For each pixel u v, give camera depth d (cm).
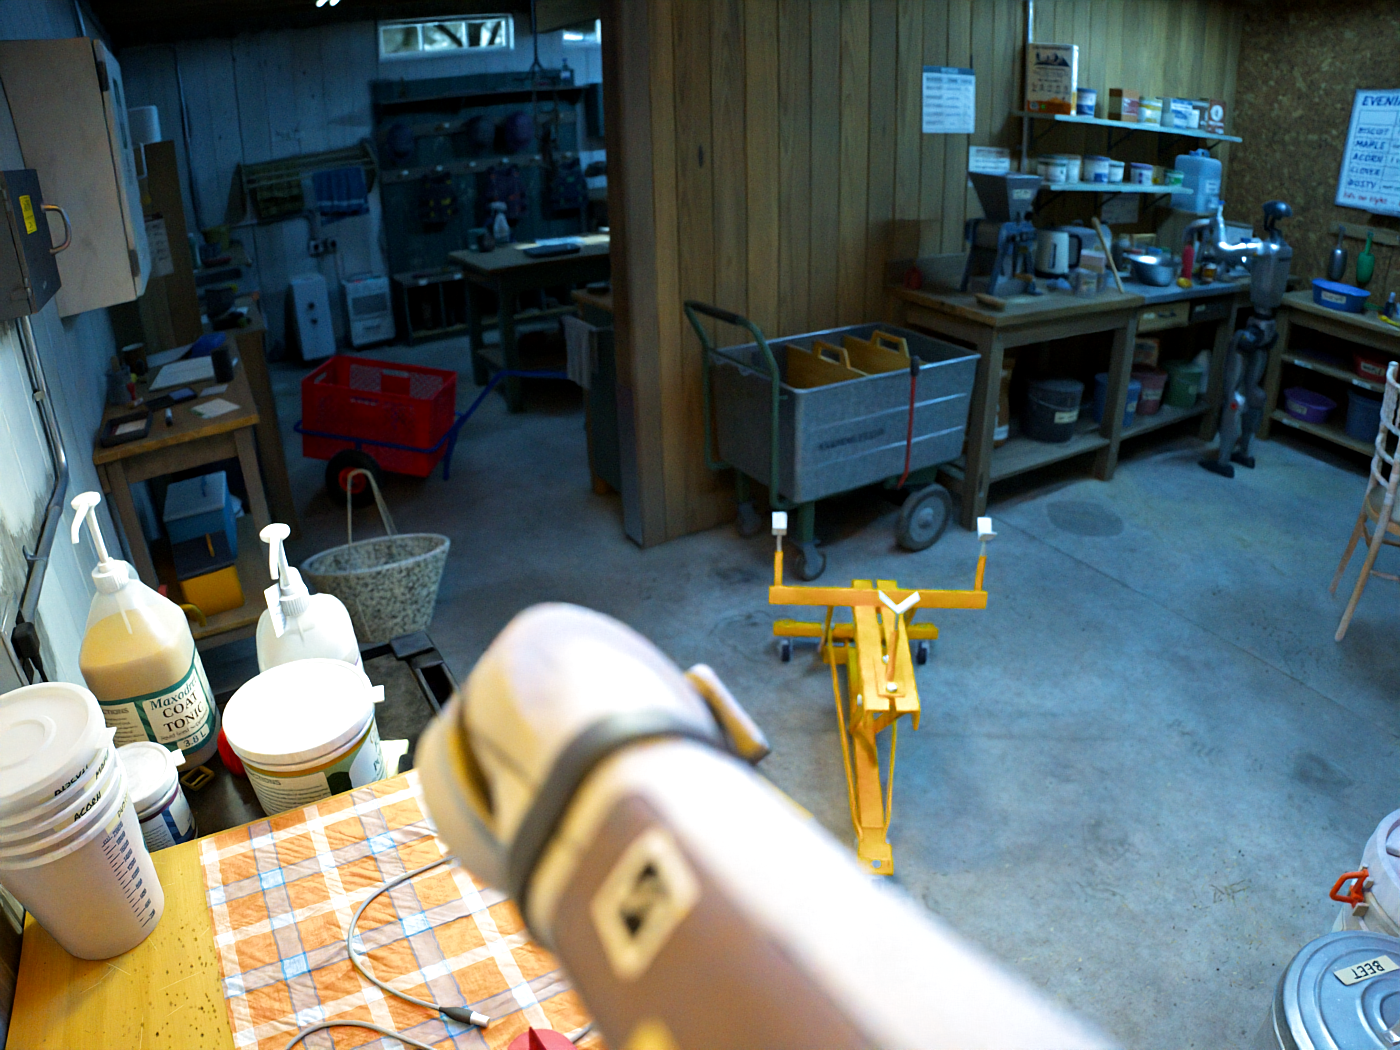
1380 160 364.6
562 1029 68.4
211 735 111.1
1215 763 215.3
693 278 298.6
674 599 301.0
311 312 557.2
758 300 315.6
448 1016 69.2
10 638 86.6
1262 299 347.9
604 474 363.1
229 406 218.2
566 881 14.1
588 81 632.6
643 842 12.9
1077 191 380.8
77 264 176.3
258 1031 65.9
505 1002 70.8
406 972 73.1
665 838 12.7
